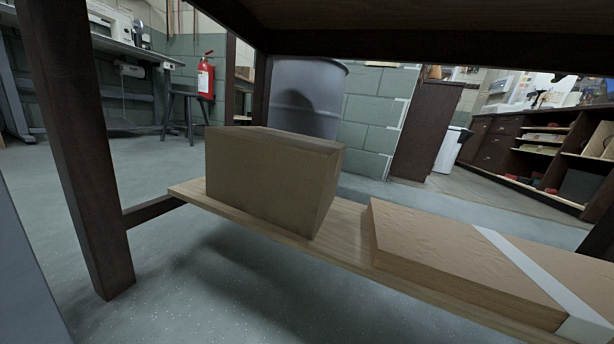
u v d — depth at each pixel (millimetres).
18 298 146
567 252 348
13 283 142
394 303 421
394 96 1253
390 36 487
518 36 398
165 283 381
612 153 1183
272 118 906
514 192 1742
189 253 467
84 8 219
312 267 488
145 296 349
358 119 1379
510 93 2704
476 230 381
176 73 1957
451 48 446
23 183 631
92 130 255
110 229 305
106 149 275
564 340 211
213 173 386
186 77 1919
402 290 263
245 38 520
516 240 365
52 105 215
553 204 1450
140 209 357
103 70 1504
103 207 289
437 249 295
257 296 388
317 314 371
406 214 405
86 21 223
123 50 1316
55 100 216
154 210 385
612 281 278
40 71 204
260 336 318
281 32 593
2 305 137
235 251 499
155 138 1581
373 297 428
